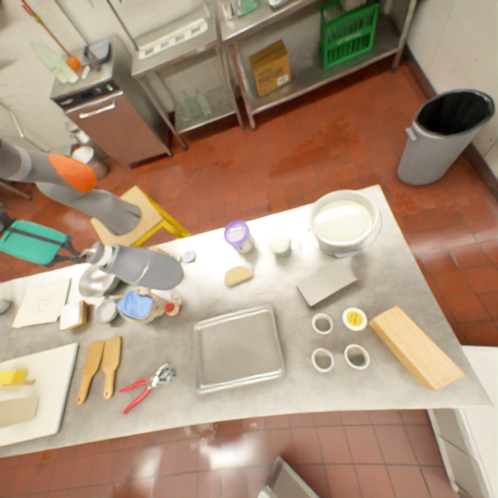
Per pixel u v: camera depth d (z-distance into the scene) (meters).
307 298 0.899
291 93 2.417
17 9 2.236
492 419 1.016
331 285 0.893
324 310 0.903
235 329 0.968
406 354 0.716
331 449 1.433
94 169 2.938
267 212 2.196
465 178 1.825
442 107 1.662
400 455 1.356
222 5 1.957
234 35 1.944
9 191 3.460
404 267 0.890
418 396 0.748
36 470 1.872
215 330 0.991
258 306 0.949
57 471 1.827
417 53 2.220
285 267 1.014
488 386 1.053
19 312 1.321
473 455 1.013
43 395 1.081
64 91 2.228
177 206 2.555
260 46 2.583
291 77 2.502
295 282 0.976
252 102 2.539
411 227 1.785
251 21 1.932
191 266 1.156
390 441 1.384
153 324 1.087
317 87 2.382
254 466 1.503
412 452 1.349
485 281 1.550
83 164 1.201
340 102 2.456
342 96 2.478
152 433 1.735
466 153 1.868
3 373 1.126
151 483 1.628
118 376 1.037
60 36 2.397
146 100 2.593
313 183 2.177
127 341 1.090
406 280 0.872
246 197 2.339
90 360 1.090
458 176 1.844
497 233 1.636
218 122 2.897
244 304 1.001
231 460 1.546
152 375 0.975
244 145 2.628
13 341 1.266
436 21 1.954
